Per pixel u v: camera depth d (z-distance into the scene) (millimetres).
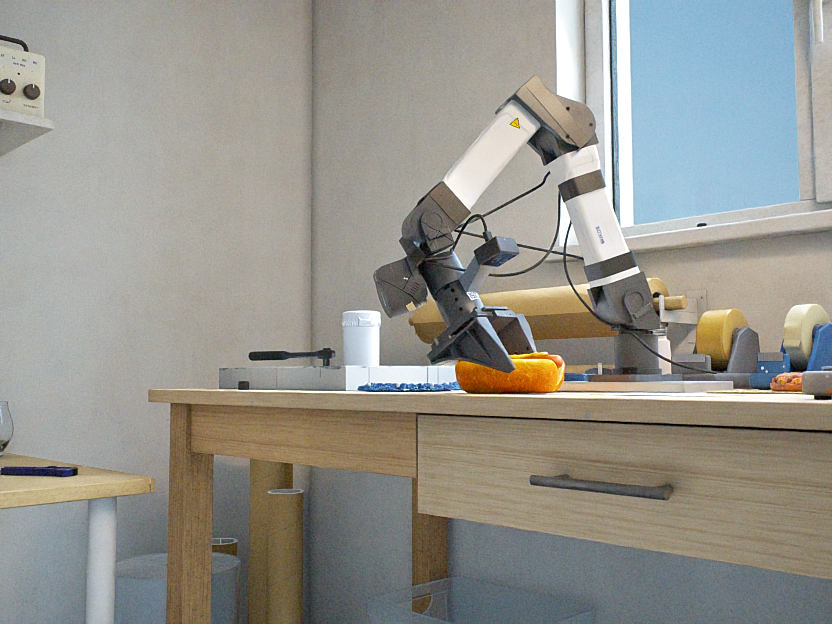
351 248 2413
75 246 2059
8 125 1714
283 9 2528
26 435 1957
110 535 1392
